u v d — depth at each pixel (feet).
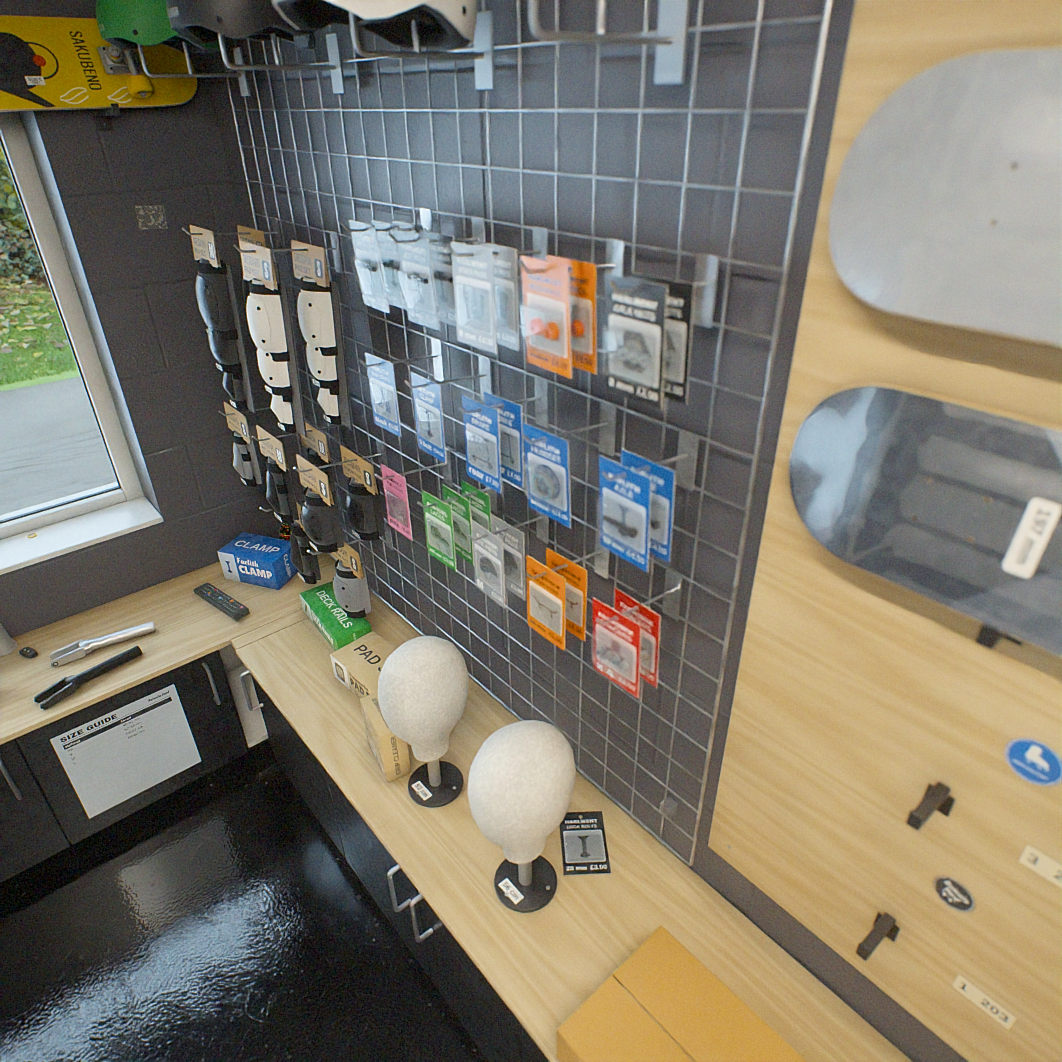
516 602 5.097
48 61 5.162
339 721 5.689
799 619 3.155
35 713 5.827
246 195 6.224
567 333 2.983
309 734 5.578
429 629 6.431
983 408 2.227
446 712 4.539
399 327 5.024
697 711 3.995
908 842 3.120
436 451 4.137
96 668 6.130
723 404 3.147
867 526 2.526
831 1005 3.863
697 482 3.417
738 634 3.554
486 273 3.242
